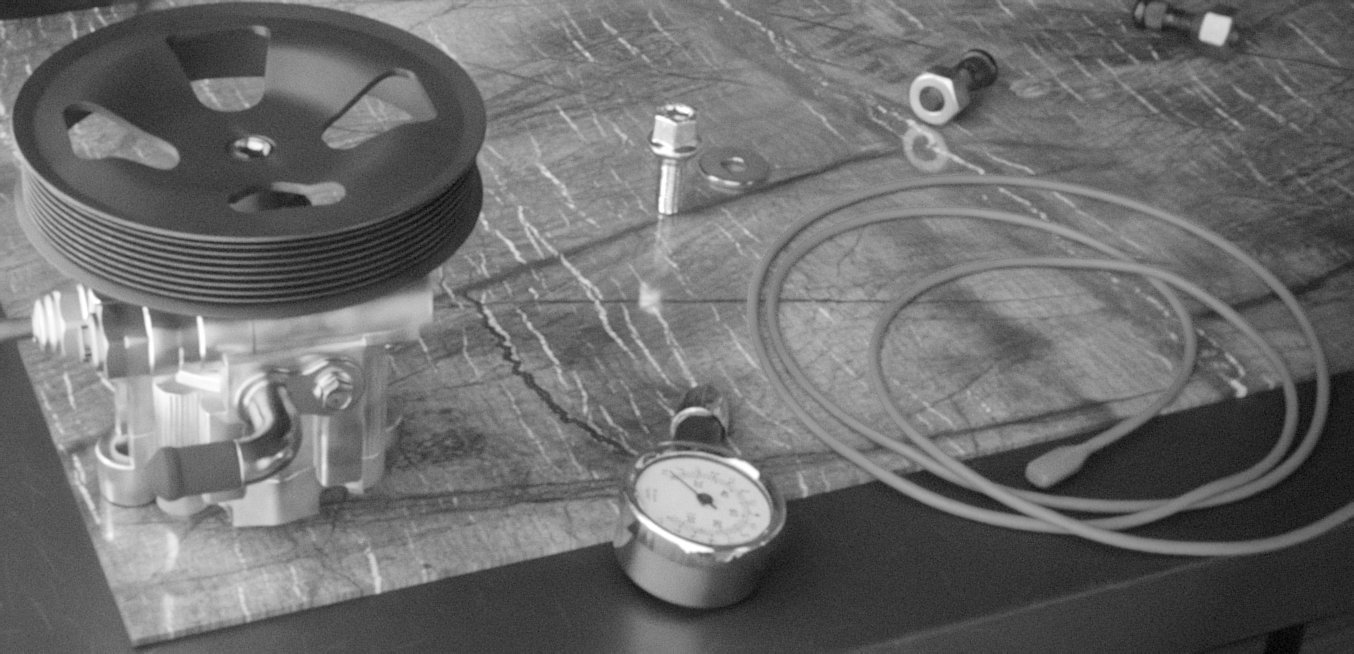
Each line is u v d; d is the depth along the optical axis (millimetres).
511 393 891
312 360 763
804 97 1093
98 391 881
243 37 837
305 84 807
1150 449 880
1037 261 976
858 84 1106
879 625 792
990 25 1162
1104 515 846
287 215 723
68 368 893
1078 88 1111
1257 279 977
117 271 728
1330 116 1097
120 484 820
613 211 1003
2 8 1143
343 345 767
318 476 792
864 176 1035
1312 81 1126
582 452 862
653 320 935
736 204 1011
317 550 810
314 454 798
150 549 807
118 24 820
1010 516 837
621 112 1075
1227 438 888
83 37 811
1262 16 1182
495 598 797
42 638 771
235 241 709
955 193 1026
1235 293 967
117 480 819
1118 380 912
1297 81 1125
